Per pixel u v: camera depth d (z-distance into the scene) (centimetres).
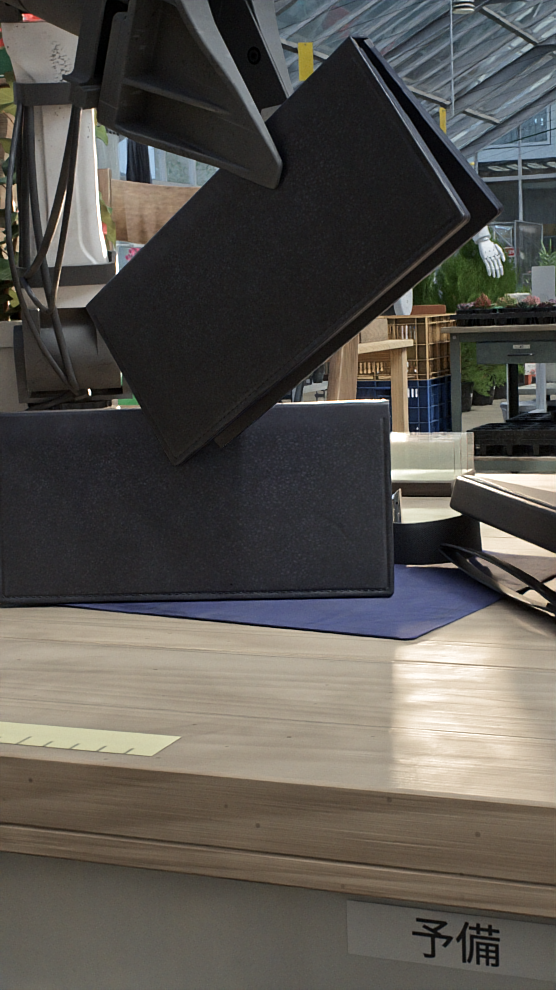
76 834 48.9
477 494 74.8
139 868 48.3
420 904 47.1
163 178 1316.1
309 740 49.7
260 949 49.5
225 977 50.1
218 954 50.1
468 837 43.8
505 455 635.4
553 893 43.1
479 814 43.6
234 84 63.3
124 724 52.4
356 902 47.9
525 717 51.4
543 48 1648.8
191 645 64.0
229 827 46.8
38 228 102.2
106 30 66.3
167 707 54.4
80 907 51.9
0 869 53.0
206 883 49.9
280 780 45.9
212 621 68.6
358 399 652.8
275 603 71.5
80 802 48.7
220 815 46.8
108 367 107.5
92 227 104.6
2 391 114.2
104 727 52.1
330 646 62.8
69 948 52.3
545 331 617.3
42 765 49.1
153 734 50.9
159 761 48.0
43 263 103.1
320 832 45.6
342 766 46.8
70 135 86.1
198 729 51.4
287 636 65.0
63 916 52.2
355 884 45.4
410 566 79.8
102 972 51.9
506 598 71.2
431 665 59.0
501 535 89.4
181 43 64.5
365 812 45.0
